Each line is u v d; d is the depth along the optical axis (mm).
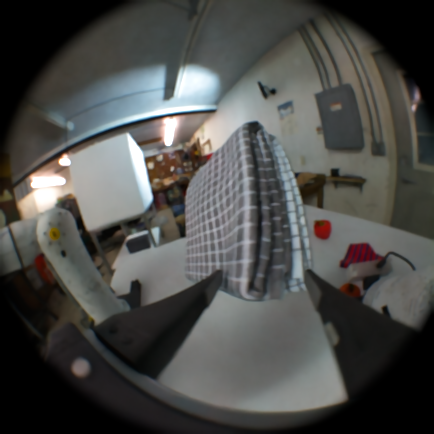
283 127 1473
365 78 389
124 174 1371
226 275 106
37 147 958
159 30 504
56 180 3062
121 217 1455
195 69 1327
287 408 60
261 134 128
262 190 97
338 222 552
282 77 1104
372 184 744
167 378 137
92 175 1193
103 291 220
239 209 94
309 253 104
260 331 229
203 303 69
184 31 604
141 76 1127
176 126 3650
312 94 927
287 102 1244
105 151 1203
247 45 915
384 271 114
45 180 2377
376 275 121
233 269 85
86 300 174
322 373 97
